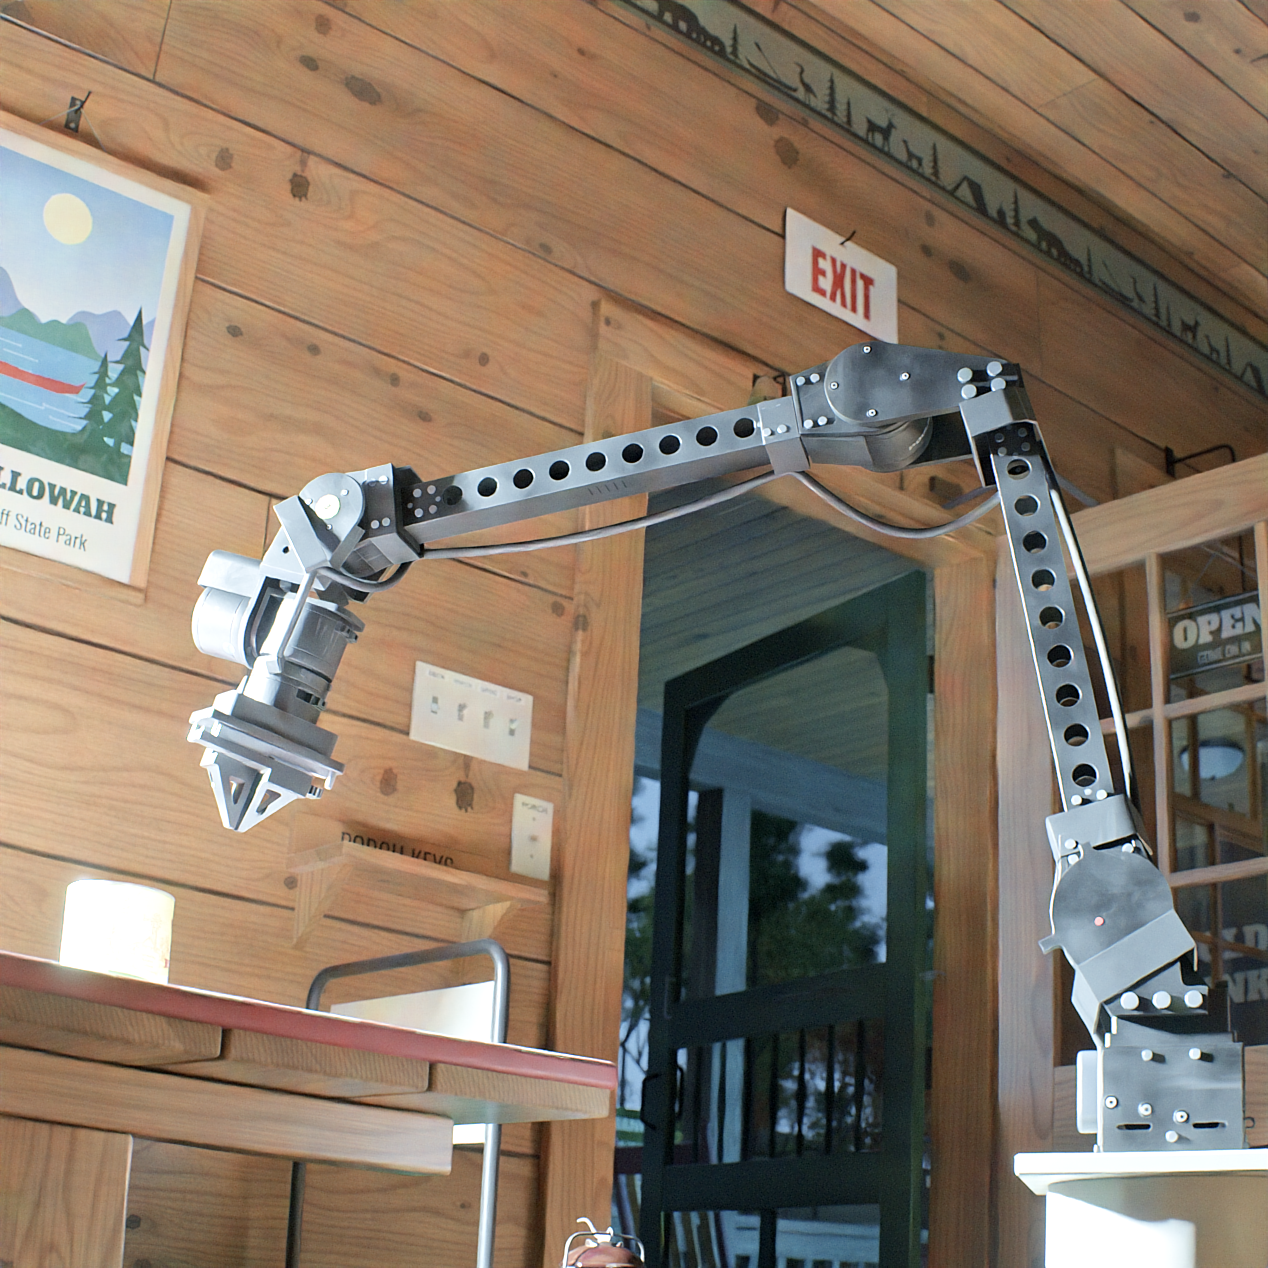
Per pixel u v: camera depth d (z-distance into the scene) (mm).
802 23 3671
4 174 2405
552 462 1359
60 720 2310
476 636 2778
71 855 2278
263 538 2573
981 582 3679
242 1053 1028
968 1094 3371
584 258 3107
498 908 2589
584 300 3085
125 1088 1079
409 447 2776
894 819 3674
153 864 2350
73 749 2313
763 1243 3722
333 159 2803
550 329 3019
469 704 2734
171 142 2613
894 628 3810
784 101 3566
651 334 3133
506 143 3051
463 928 2640
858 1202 3495
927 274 3739
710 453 1328
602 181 3179
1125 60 3780
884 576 5335
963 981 3452
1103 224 4258
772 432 1319
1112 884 1125
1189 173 4148
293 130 2765
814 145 3596
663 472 1342
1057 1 3620
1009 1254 3152
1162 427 4212
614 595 2946
